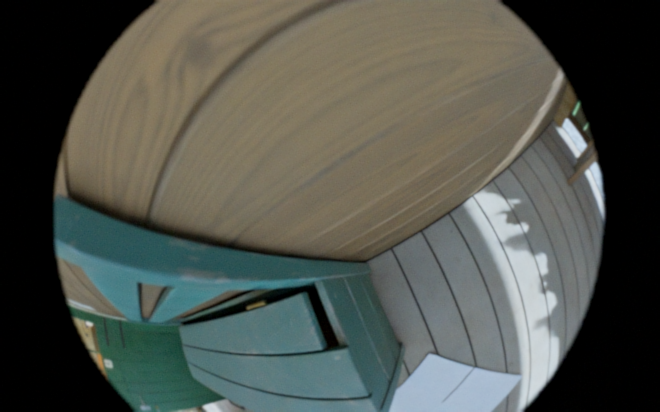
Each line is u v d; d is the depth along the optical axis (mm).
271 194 155
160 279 96
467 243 529
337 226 277
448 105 121
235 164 111
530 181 387
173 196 102
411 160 188
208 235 166
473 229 527
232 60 52
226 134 88
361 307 418
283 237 240
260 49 54
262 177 133
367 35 58
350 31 55
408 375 458
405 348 518
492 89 101
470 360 347
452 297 500
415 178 233
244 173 121
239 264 184
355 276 509
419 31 54
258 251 251
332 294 337
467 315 440
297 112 96
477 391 233
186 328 590
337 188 187
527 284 315
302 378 256
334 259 472
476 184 441
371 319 426
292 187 158
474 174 338
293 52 60
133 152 54
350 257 528
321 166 149
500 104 125
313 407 216
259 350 328
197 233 155
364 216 283
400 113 121
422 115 128
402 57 74
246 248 228
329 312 305
